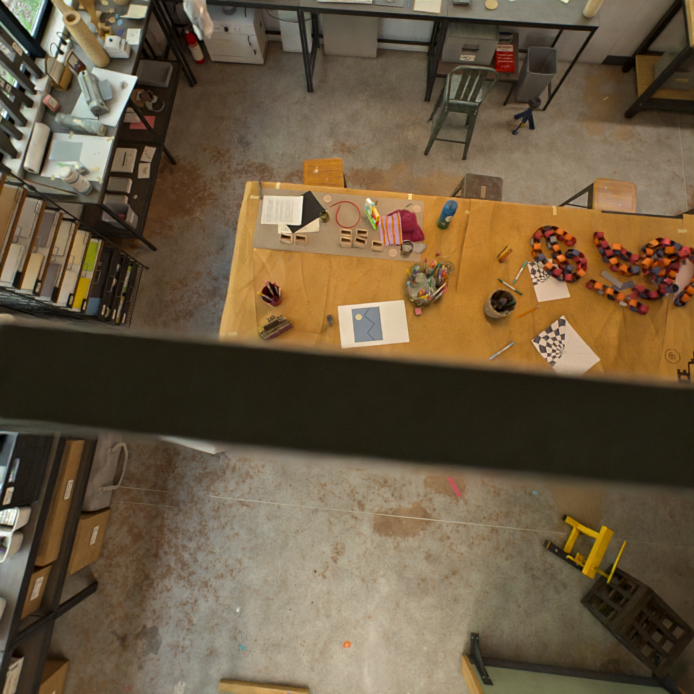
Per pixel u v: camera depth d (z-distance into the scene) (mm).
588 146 3749
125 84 2900
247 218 2607
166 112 3524
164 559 2969
